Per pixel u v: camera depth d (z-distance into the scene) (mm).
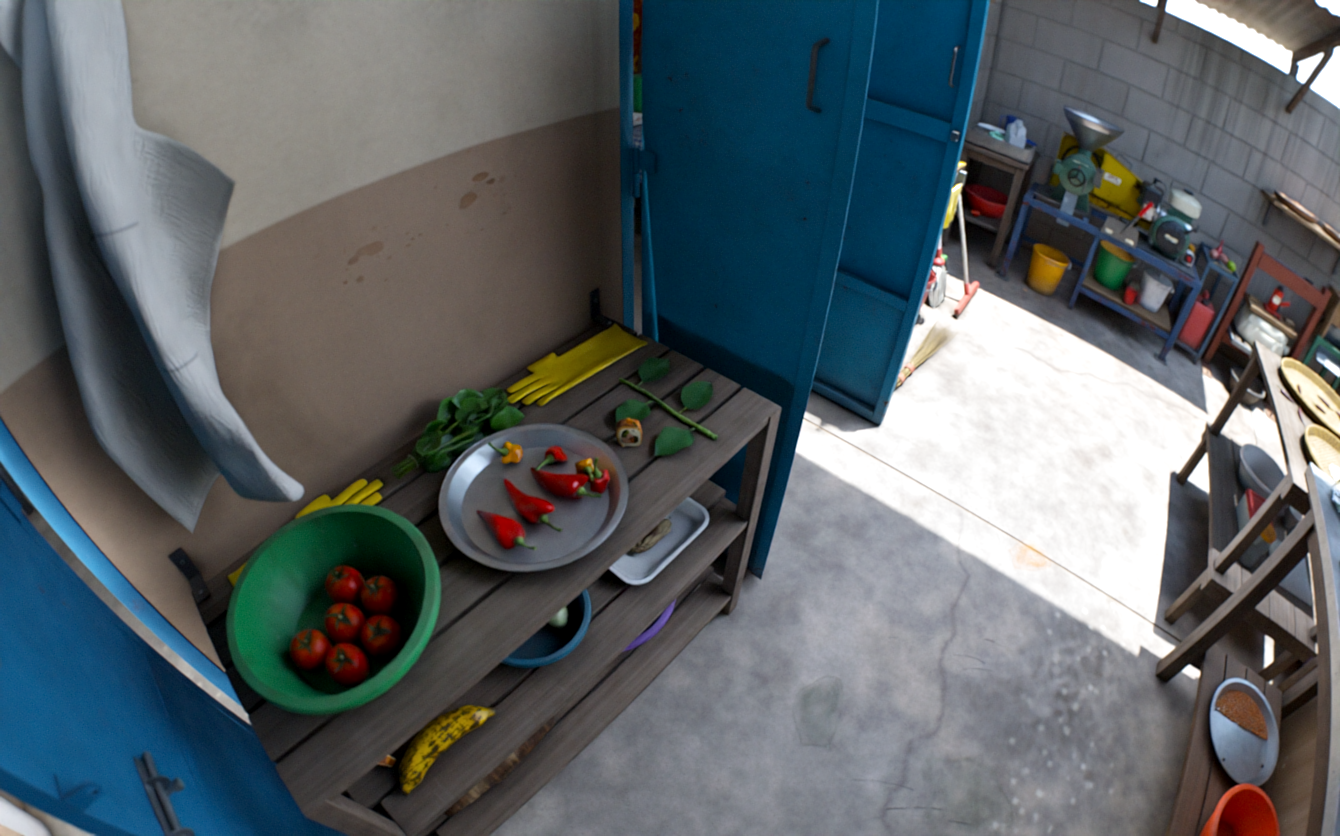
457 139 828
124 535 638
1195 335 2559
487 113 842
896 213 1685
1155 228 2362
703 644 1518
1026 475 1963
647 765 1271
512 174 947
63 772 267
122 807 323
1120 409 2267
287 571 741
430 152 804
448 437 986
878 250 1802
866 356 2059
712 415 1075
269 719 621
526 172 967
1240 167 2097
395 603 740
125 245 416
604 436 1032
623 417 1053
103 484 586
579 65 922
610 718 1258
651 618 1111
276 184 639
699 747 1306
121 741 409
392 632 685
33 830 709
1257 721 932
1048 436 2122
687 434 1026
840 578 1666
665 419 1066
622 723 1351
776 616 1579
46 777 238
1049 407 2260
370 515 772
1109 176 2628
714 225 1119
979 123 3126
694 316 1295
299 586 753
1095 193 2752
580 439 991
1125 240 2457
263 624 677
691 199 1121
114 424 525
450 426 1018
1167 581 1562
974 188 3381
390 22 634
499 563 802
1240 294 2270
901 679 1419
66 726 318
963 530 1785
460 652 727
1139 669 1338
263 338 730
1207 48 1870
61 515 535
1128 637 1427
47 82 296
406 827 783
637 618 1111
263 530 862
